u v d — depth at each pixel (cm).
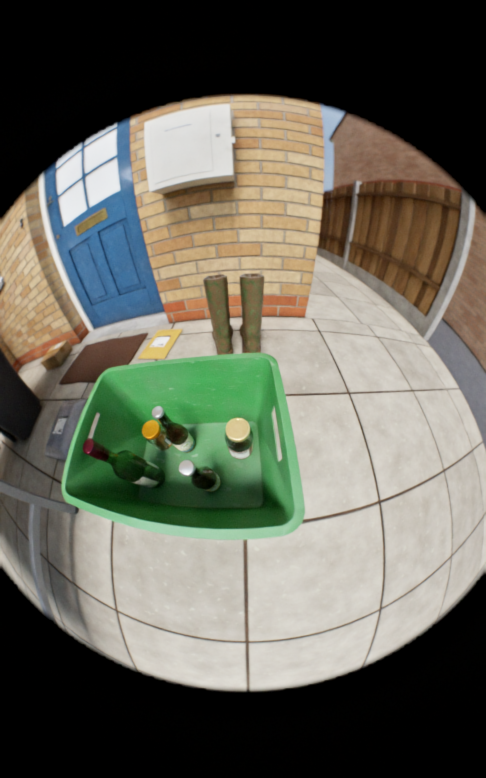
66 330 90.4
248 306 56.8
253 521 23.7
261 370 41.3
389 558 26.0
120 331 103.4
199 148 17.4
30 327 73.6
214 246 66.0
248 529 19.0
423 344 91.1
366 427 55.8
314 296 123.5
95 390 34.5
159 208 45.0
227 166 26.6
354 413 59.7
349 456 50.1
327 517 39.6
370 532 33.8
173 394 46.7
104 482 31.8
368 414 59.0
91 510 18.3
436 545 20.6
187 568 31.3
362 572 25.9
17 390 43.1
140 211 43.5
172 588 26.3
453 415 53.0
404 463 45.2
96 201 34.0
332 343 85.1
